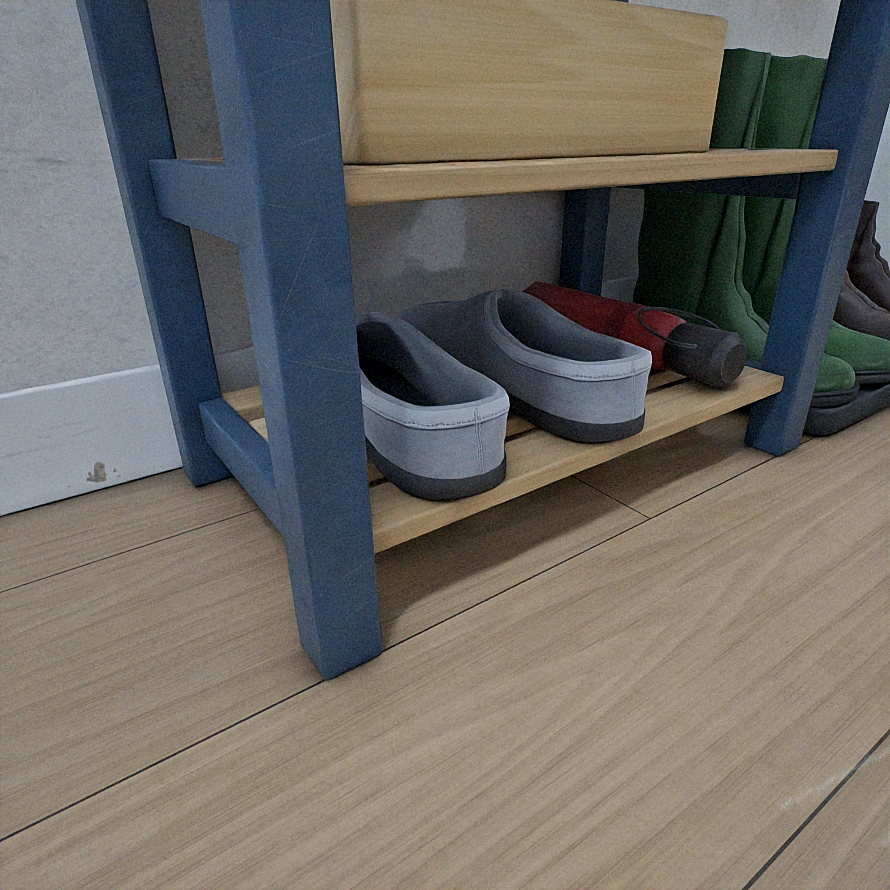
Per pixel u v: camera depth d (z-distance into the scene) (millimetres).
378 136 281
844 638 358
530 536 452
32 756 295
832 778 280
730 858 250
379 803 272
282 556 434
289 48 213
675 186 569
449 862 250
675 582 404
